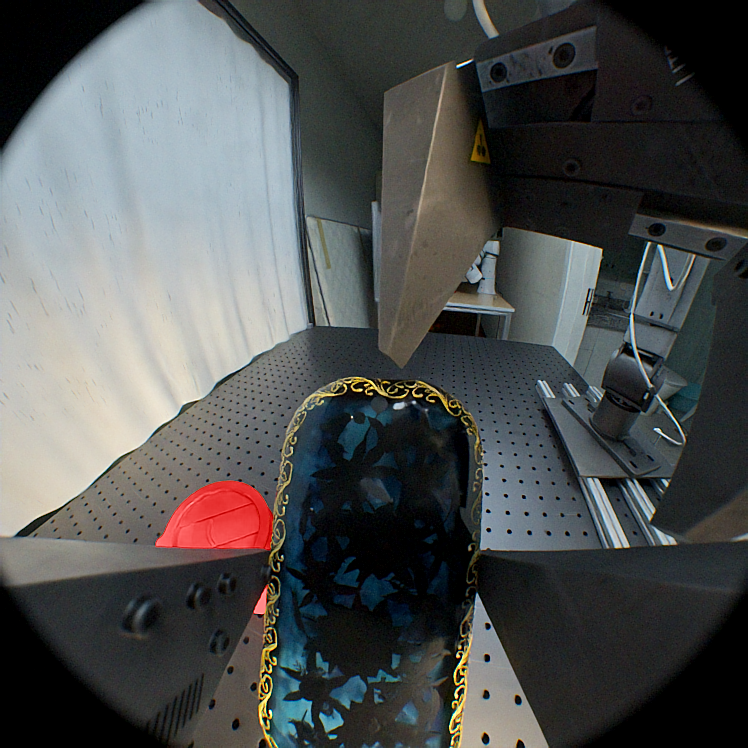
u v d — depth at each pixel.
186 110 0.253
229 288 0.510
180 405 0.420
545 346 0.661
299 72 0.824
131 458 0.279
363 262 1.734
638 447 0.213
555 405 0.352
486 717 0.069
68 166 0.140
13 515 0.122
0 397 0.118
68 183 0.147
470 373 0.522
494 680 0.087
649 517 0.149
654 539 0.135
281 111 0.477
